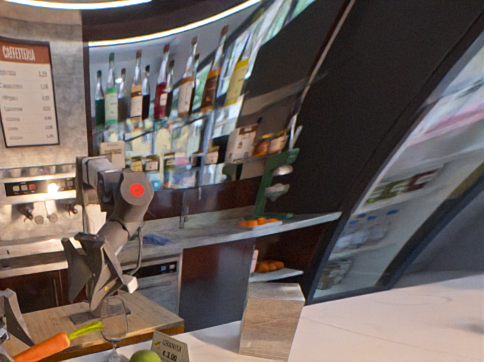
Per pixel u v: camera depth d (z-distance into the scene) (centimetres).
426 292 90.0
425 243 249.3
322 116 231.9
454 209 240.9
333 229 227.0
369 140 214.2
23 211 171.3
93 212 82.2
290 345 63.4
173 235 221.1
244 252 215.0
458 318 77.6
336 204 224.6
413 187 242.8
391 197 241.0
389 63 213.6
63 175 166.6
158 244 196.4
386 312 82.0
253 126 222.4
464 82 243.0
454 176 240.9
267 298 61.5
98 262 51.6
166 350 68.5
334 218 220.4
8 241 184.9
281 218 236.9
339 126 224.7
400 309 82.9
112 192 55.2
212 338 76.8
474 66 242.1
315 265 239.0
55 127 198.2
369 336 72.5
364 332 74.1
